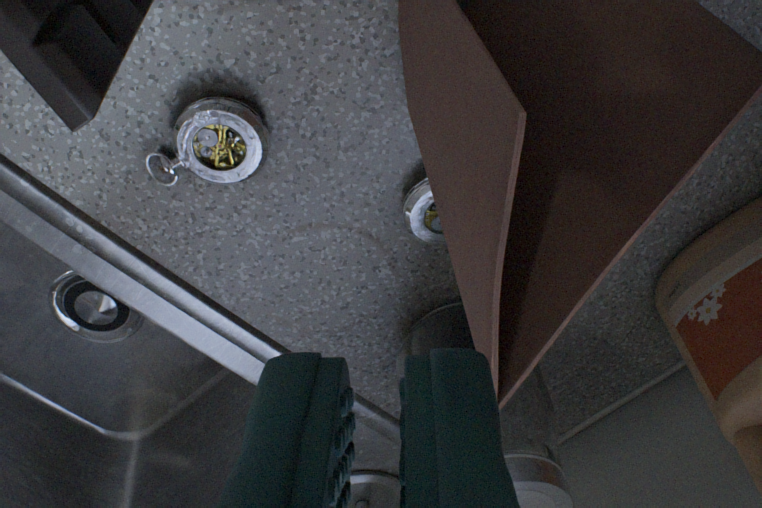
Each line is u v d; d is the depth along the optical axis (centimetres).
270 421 8.1
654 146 17.5
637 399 51.9
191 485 64.3
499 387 20.9
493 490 6.8
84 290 62.0
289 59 33.3
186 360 68.5
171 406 72.4
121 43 17.7
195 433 68.4
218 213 38.3
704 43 17.1
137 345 66.7
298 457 7.5
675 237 42.6
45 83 14.9
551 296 19.6
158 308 41.7
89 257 38.9
